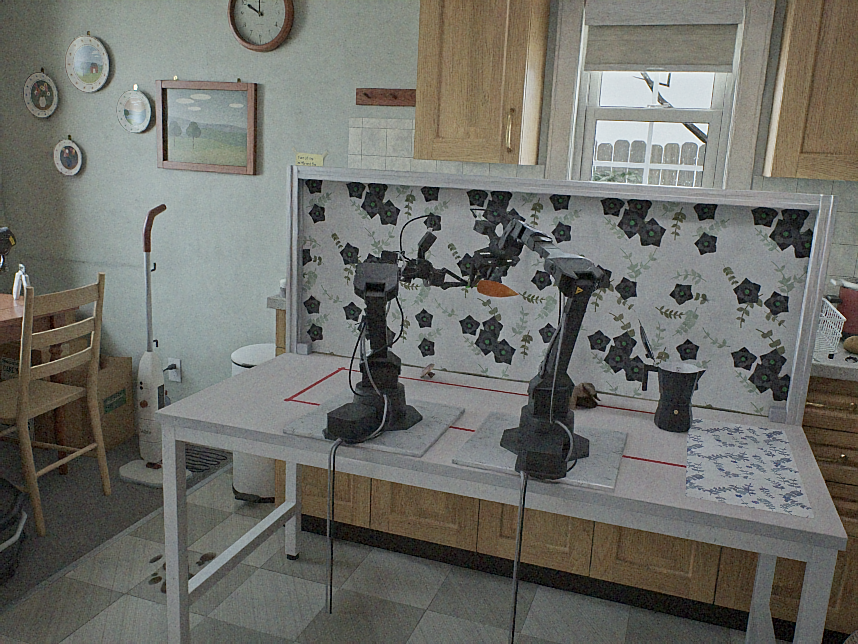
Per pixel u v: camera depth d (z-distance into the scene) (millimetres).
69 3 3414
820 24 2191
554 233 2200
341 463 1770
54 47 3487
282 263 3301
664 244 2103
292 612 2366
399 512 2652
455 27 2540
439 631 2306
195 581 2118
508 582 2591
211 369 3535
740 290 2065
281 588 2492
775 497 1582
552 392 1608
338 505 2722
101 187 3548
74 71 3459
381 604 2430
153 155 3418
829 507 1549
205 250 3421
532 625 2358
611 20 2674
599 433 1874
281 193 3237
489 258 1939
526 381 2319
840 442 2121
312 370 2333
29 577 2486
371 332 1749
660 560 2364
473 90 2560
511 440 1774
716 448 1842
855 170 2228
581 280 1596
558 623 2375
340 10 2996
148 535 2787
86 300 2806
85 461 3398
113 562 2598
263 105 3187
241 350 3067
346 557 2701
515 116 2528
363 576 2585
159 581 2495
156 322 3590
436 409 1993
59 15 3444
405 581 2567
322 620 2333
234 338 3459
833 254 2569
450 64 2569
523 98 2509
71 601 2368
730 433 1952
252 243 3332
